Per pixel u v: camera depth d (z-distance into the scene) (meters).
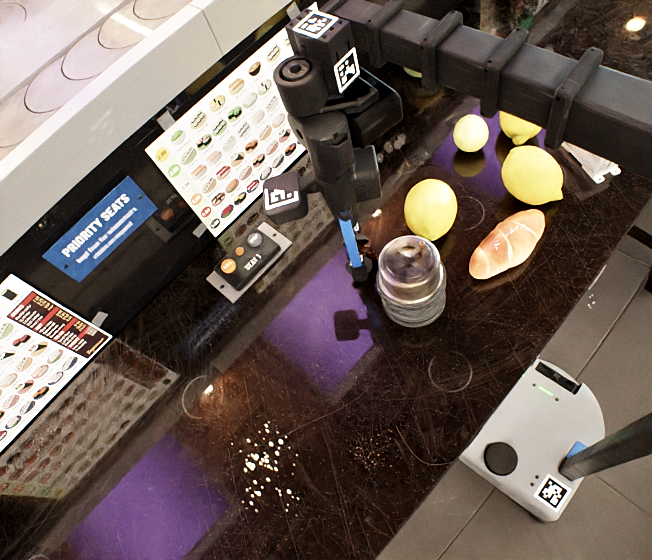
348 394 0.645
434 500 1.212
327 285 0.726
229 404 0.675
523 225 0.649
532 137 0.767
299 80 0.419
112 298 0.732
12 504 0.675
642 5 0.847
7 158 0.507
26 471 0.694
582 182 0.711
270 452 0.633
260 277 0.759
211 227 0.789
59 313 0.661
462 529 1.169
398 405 0.624
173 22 0.552
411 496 0.573
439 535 1.173
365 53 0.841
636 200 0.679
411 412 0.617
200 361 0.715
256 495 0.612
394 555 1.174
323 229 0.774
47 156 0.517
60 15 0.629
